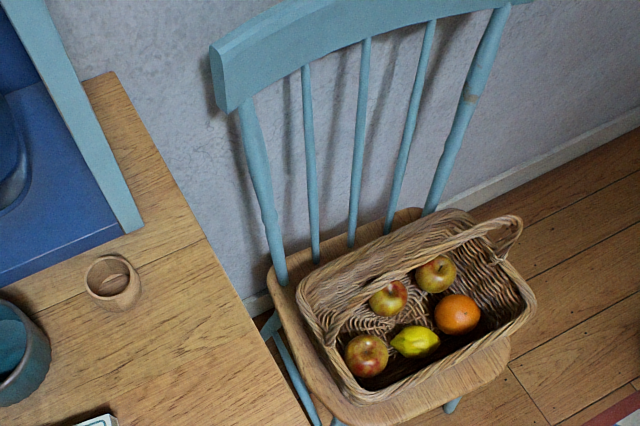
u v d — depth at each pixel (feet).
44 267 1.554
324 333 2.548
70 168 1.601
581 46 3.391
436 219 2.771
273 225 2.580
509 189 5.004
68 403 1.428
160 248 1.591
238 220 3.166
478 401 4.351
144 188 1.664
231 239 3.325
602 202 4.996
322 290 2.872
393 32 2.405
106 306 1.459
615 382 4.396
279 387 1.438
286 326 3.012
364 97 2.296
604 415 4.287
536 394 4.367
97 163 1.295
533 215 4.954
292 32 1.829
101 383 1.446
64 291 1.543
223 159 2.595
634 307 4.626
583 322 4.584
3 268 1.487
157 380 1.448
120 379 1.450
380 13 1.970
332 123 2.786
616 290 4.684
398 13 2.004
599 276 4.732
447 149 2.711
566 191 5.042
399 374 2.888
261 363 1.462
